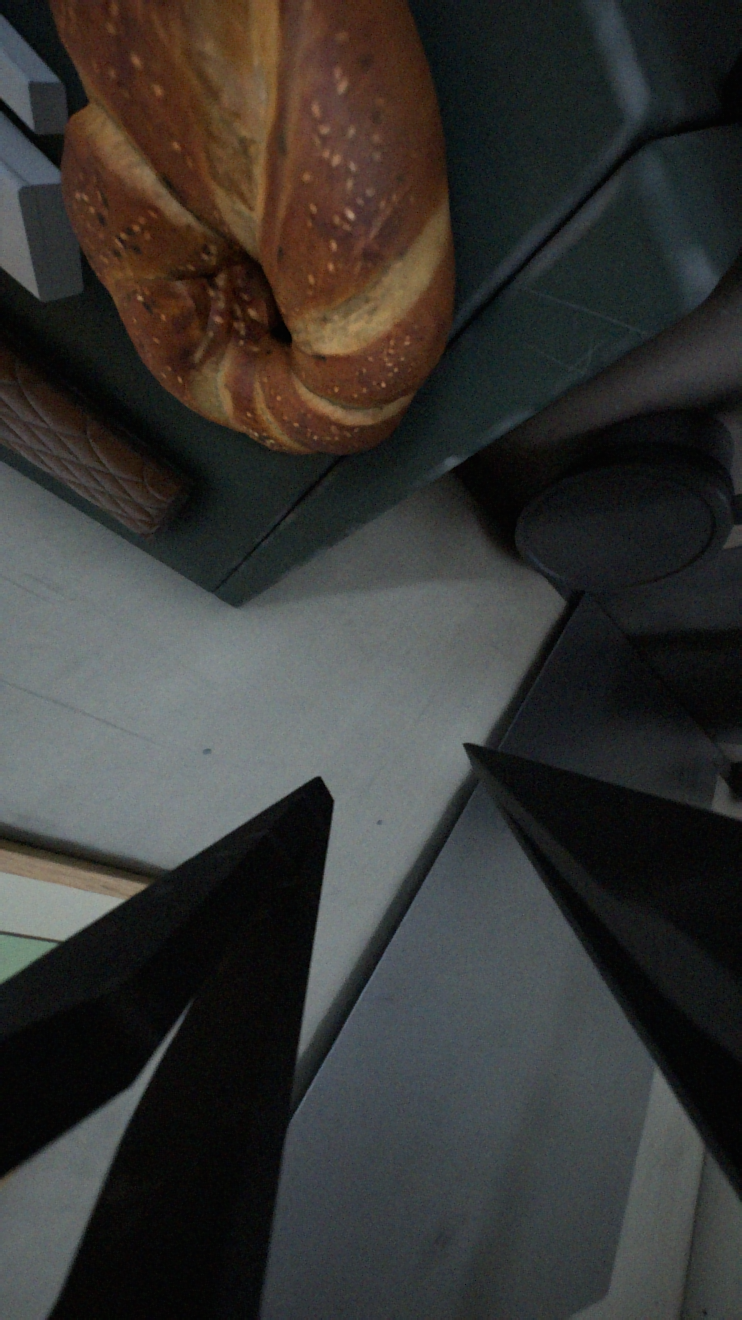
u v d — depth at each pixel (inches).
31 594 13.60
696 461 16.75
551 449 25.35
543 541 22.31
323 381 4.03
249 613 17.87
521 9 2.36
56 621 13.93
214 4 2.23
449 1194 20.04
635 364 19.61
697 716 46.60
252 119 2.58
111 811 14.39
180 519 11.18
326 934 18.72
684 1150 37.39
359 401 4.18
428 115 2.54
